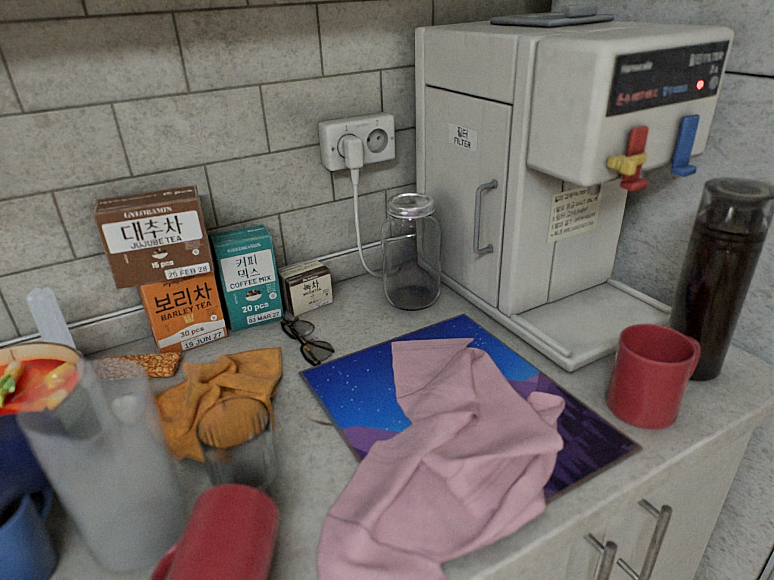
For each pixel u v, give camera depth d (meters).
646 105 0.605
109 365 0.768
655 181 0.848
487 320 0.855
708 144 0.760
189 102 0.748
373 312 0.890
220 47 0.738
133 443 0.653
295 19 0.769
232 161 0.810
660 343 0.662
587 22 0.738
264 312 0.862
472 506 0.538
